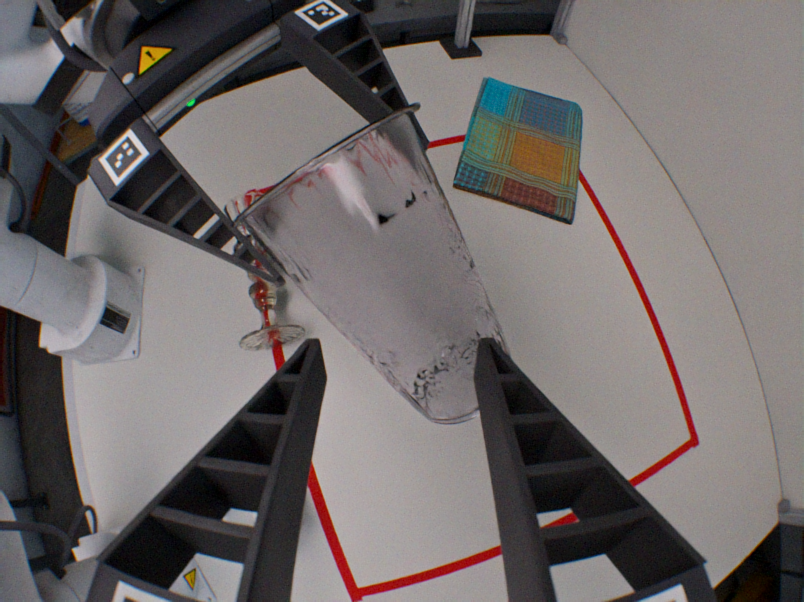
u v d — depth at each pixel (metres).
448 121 0.486
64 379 0.356
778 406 0.338
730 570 0.285
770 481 0.324
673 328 0.398
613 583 0.299
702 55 0.312
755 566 0.813
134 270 0.400
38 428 1.082
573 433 0.069
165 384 0.363
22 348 1.199
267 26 0.129
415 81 0.514
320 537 0.320
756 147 0.296
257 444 0.077
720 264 0.425
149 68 0.101
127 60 0.099
